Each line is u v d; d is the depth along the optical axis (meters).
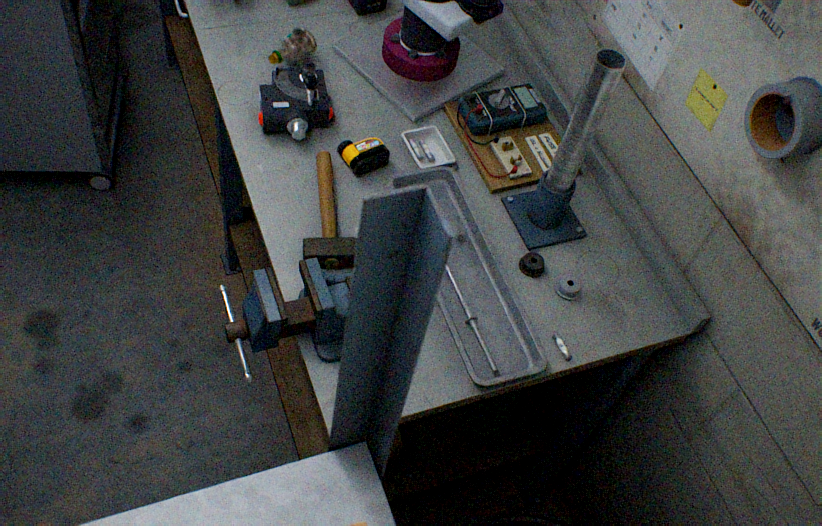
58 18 2.086
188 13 1.854
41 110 2.330
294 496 0.609
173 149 2.772
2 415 2.158
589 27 1.594
